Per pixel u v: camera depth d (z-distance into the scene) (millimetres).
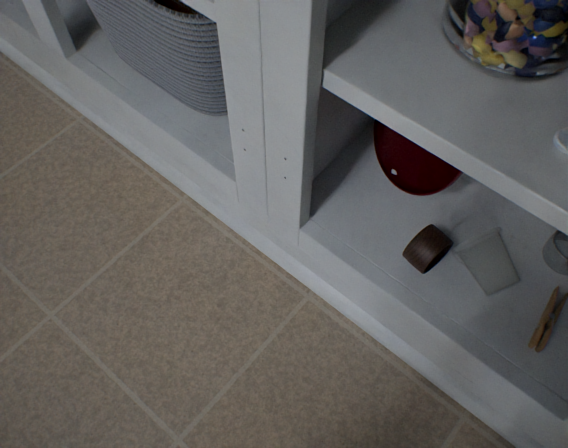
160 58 599
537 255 576
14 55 902
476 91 402
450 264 570
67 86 852
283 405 629
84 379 645
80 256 727
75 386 640
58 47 711
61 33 694
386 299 564
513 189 366
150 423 619
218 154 643
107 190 781
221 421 620
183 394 636
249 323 680
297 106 433
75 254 729
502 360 519
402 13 446
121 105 700
